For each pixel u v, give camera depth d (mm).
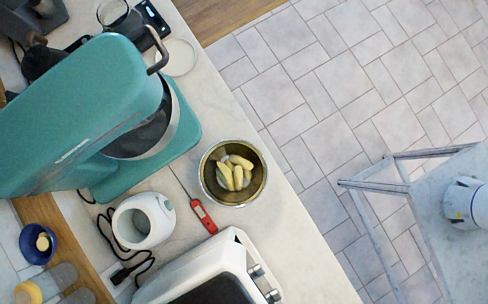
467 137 1638
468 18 1671
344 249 1609
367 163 1628
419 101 1644
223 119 713
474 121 1642
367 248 1609
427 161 1631
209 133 712
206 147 710
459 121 1641
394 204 1619
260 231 703
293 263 701
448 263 852
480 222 717
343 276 700
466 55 1660
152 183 706
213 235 702
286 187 708
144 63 378
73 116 358
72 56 362
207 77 717
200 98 715
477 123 1642
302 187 1621
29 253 520
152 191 686
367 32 1659
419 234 1613
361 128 1635
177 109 555
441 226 857
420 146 1633
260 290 415
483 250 854
